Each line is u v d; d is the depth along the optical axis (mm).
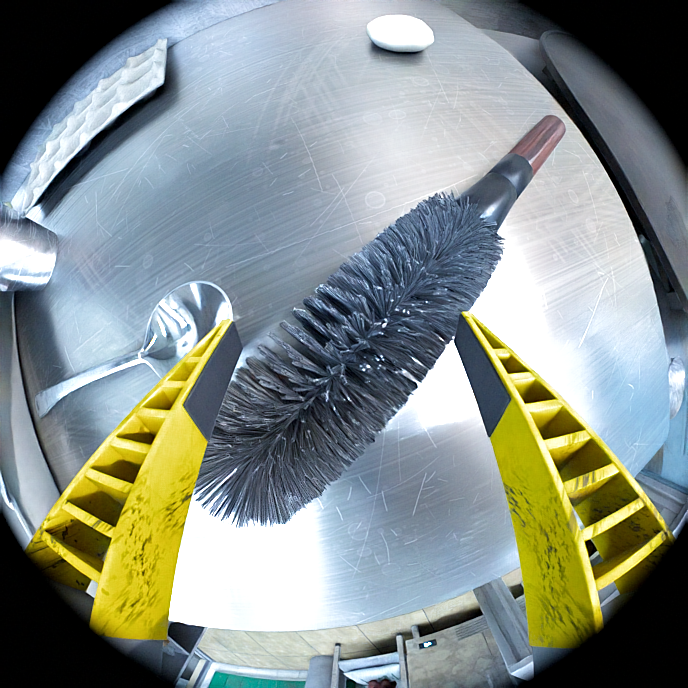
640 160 154
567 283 144
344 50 150
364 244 149
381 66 148
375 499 148
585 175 142
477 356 81
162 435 55
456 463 146
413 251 95
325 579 149
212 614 153
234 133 152
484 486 146
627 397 141
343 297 94
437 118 147
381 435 148
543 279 144
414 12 147
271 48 152
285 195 150
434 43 147
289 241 150
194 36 157
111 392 155
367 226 149
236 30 154
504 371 68
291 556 150
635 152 154
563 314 144
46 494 138
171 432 58
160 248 154
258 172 151
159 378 153
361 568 148
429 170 147
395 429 148
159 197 154
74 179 160
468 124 146
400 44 132
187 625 913
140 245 154
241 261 151
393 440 148
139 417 61
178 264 153
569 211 143
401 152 148
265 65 152
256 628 151
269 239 151
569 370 144
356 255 112
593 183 142
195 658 1073
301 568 150
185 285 132
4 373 132
